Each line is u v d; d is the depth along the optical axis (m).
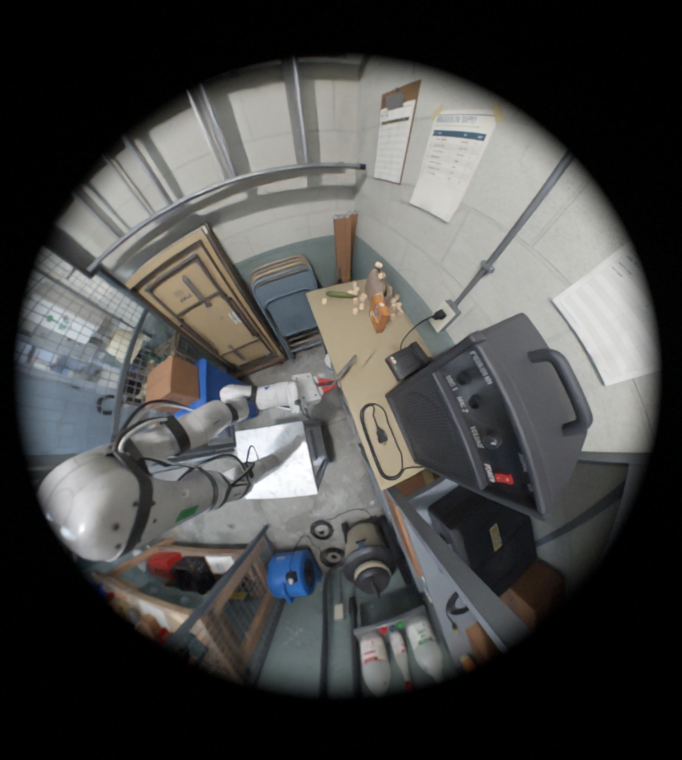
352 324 0.680
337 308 0.717
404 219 0.404
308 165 0.307
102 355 0.555
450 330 0.469
